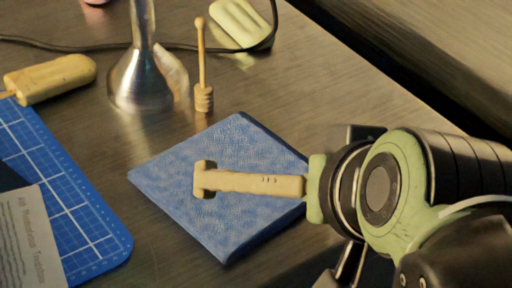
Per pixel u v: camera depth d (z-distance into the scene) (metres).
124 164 0.825
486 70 0.885
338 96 0.915
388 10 0.984
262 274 0.720
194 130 0.867
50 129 0.865
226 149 0.827
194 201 0.770
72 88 0.907
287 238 0.753
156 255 0.735
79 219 0.763
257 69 0.952
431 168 0.448
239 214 0.758
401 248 0.448
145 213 0.774
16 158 0.825
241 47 0.985
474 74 0.902
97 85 0.924
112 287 0.707
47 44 0.973
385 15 0.992
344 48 0.987
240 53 0.976
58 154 0.831
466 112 0.935
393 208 0.456
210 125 0.874
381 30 1.009
